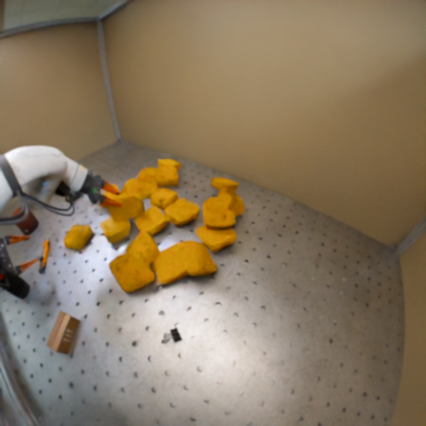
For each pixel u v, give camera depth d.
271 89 0.491
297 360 0.309
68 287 0.381
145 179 0.724
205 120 0.707
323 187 0.609
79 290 0.382
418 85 0.224
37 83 0.471
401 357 0.262
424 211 0.395
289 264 0.498
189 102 0.684
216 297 0.420
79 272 0.421
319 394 0.246
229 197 0.525
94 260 0.457
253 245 0.543
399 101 0.289
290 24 0.314
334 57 0.323
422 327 0.254
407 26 0.139
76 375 0.229
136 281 0.375
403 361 0.250
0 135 0.421
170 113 0.776
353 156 0.476
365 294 0.419
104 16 0.471
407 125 0.311
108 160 0.921
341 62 0.322
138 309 0.377
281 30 0.339
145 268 0.389
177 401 0.240
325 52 0.326
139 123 0.940
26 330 0.256
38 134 0.626
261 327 0.369
